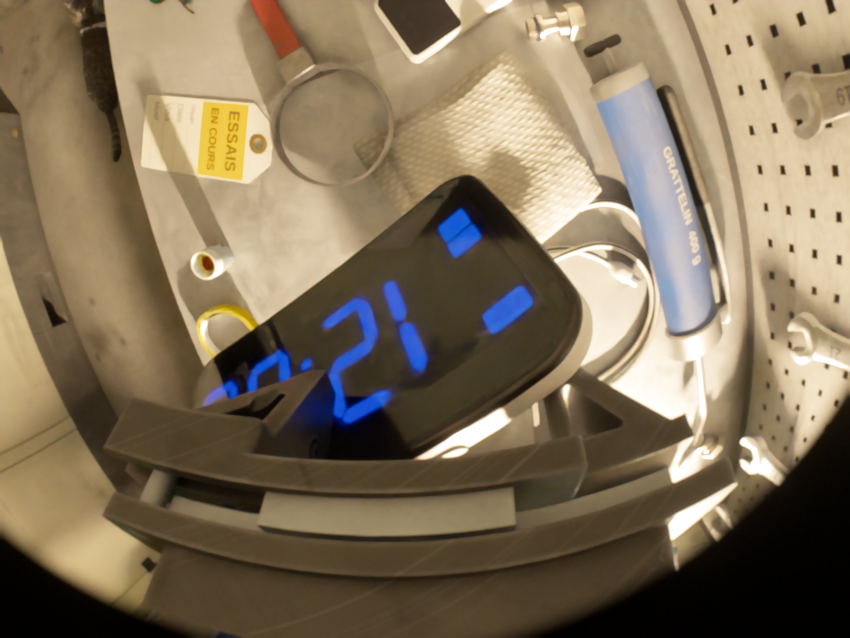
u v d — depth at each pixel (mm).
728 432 301
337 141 424
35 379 1027
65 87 1464
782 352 243
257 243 425
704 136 368
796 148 239
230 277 425
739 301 335
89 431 1111
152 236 1343
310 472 57
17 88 1514
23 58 1524
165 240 440
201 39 458
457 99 400
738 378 316
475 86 388
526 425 360
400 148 407
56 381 1114
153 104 457
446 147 400
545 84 401
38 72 1499
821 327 156
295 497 53
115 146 1207
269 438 70
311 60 412
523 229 121
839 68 173
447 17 403
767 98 272
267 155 432
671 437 59
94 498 892
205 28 459
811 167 220
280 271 418
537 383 82
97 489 939
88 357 1338
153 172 450
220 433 66
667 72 382
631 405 73
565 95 397
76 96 1451
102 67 1247
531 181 364
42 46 1509
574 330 84
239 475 56
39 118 1474
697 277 302
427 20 406
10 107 1511
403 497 51
